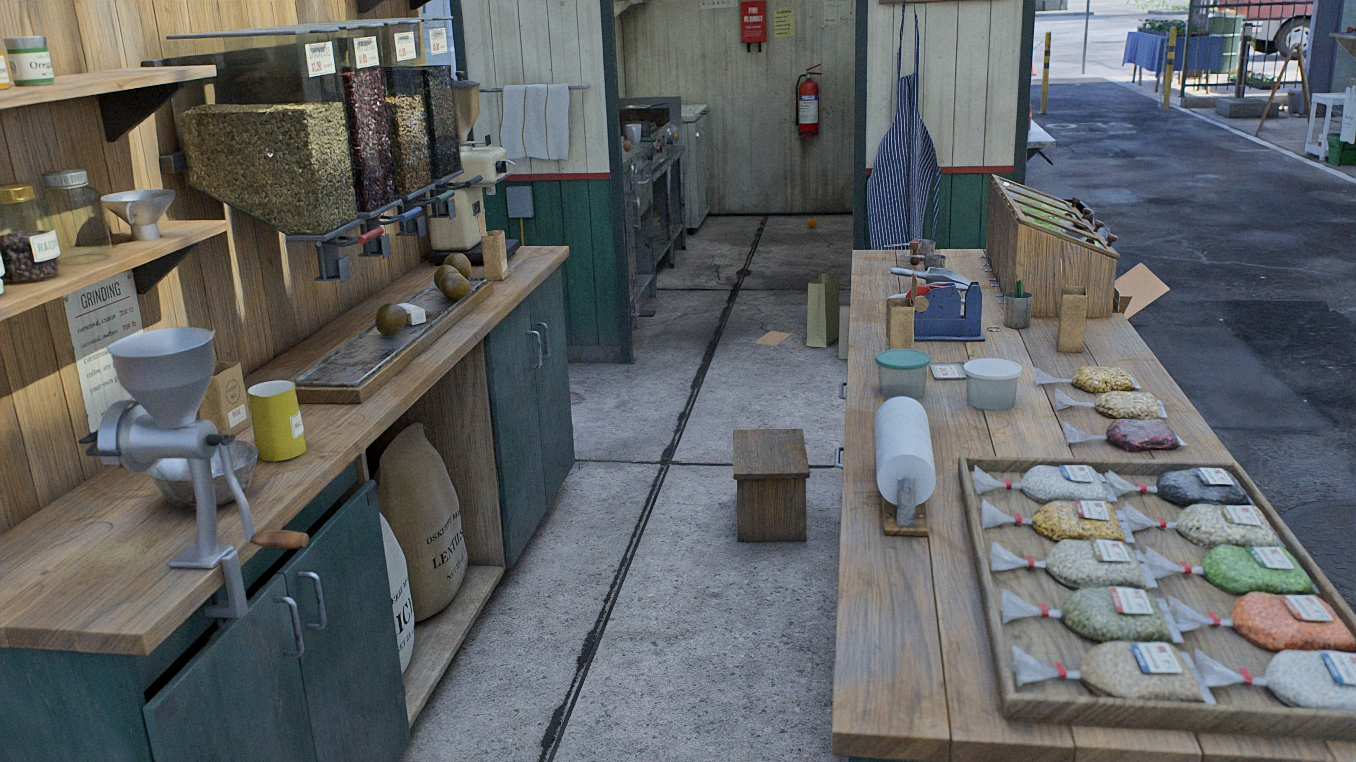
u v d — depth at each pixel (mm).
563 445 4008
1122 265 6921
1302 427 4417
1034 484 1925
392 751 2557
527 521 3582
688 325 6089
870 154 5022
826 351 5567
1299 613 1489
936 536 1831
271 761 2026
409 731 2653
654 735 2770
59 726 1716
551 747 2744
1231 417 4544
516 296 3337
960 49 4821
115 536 1910
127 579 1764
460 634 3058
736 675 2996
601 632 3232
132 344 1733
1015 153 4919
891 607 1631
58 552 1862
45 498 2040
